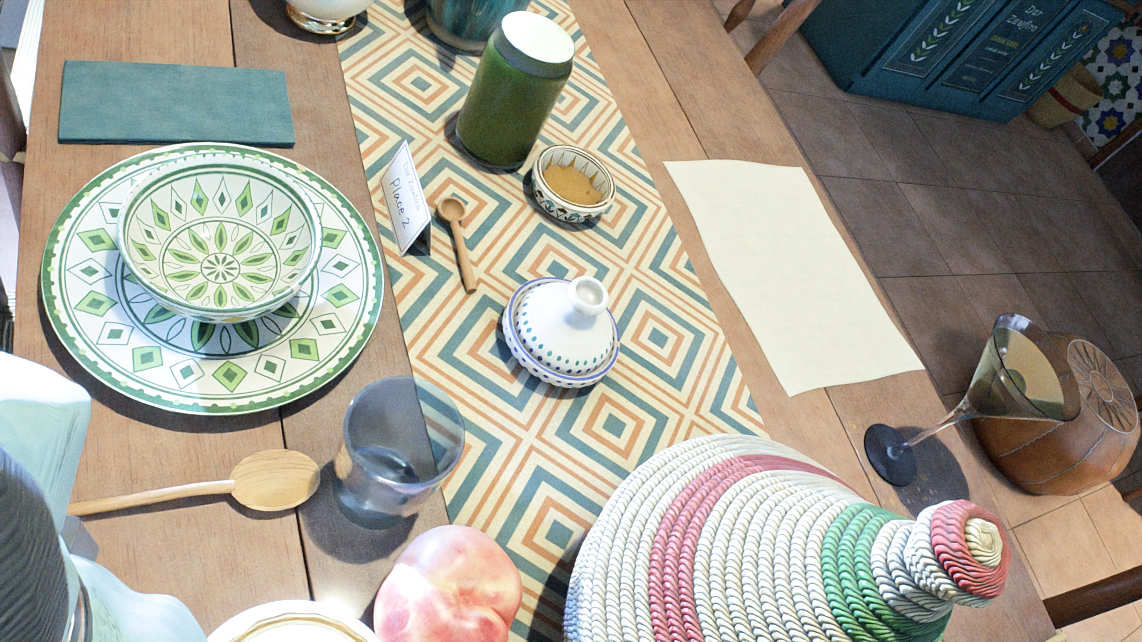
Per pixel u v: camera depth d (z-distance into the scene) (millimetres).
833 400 727
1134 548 2040
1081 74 3530
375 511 444
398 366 559
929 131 2921
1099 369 1878
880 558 354
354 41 729
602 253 705
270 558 451
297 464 480
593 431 595
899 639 349
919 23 2503
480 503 525
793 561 378
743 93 975
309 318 538
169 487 448
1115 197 3492
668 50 958
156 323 492
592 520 552
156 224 501
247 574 440
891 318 839
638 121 846
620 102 852
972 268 2472
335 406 522
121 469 441
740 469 458
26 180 513
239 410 470
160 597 236
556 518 541
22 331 458
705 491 439
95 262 487
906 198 2536
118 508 419
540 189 679
